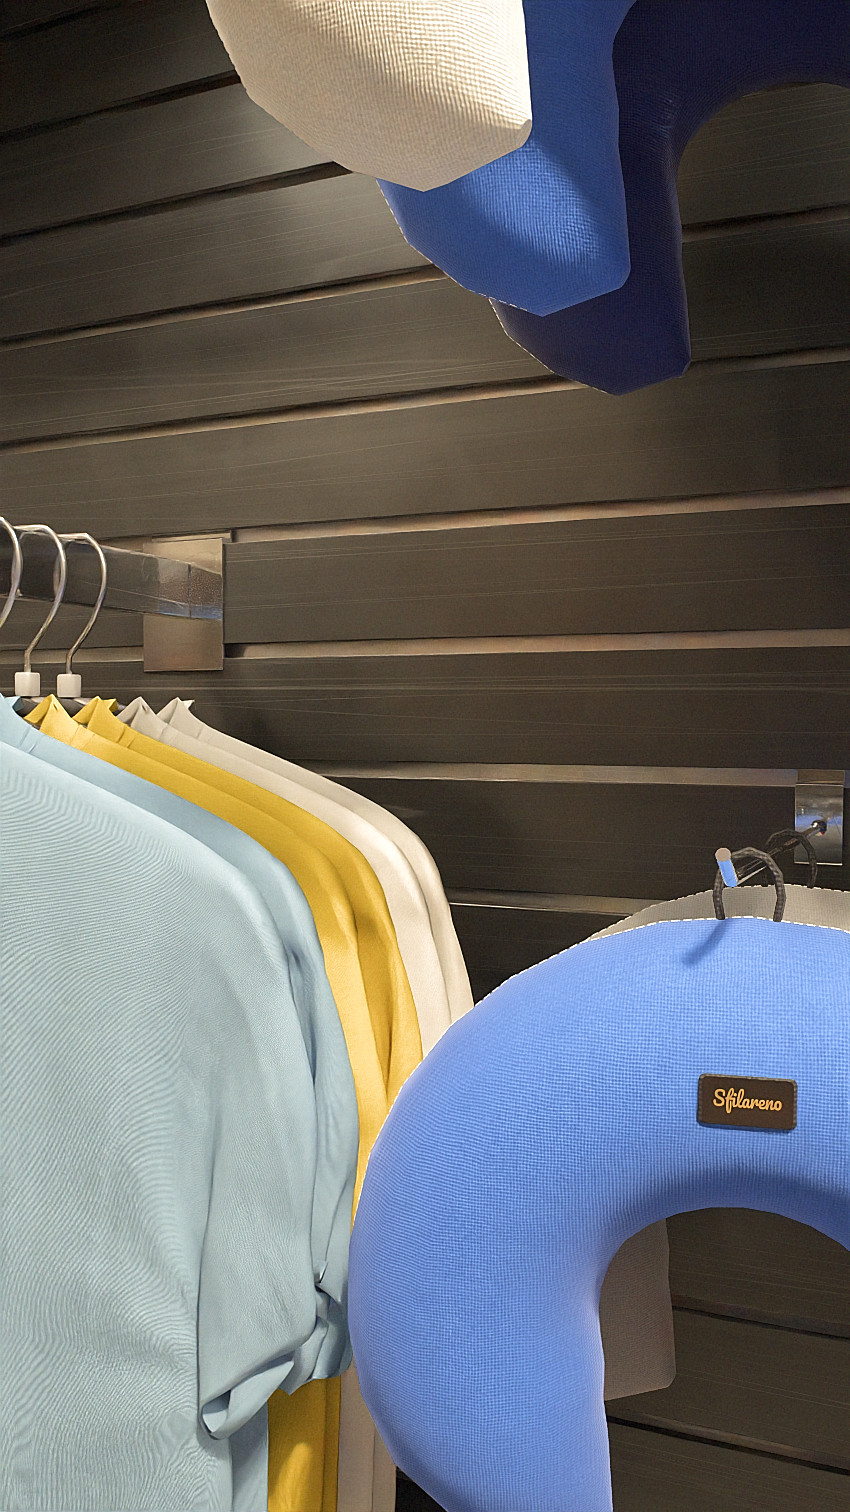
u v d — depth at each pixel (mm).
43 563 670
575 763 699
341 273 751
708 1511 678
